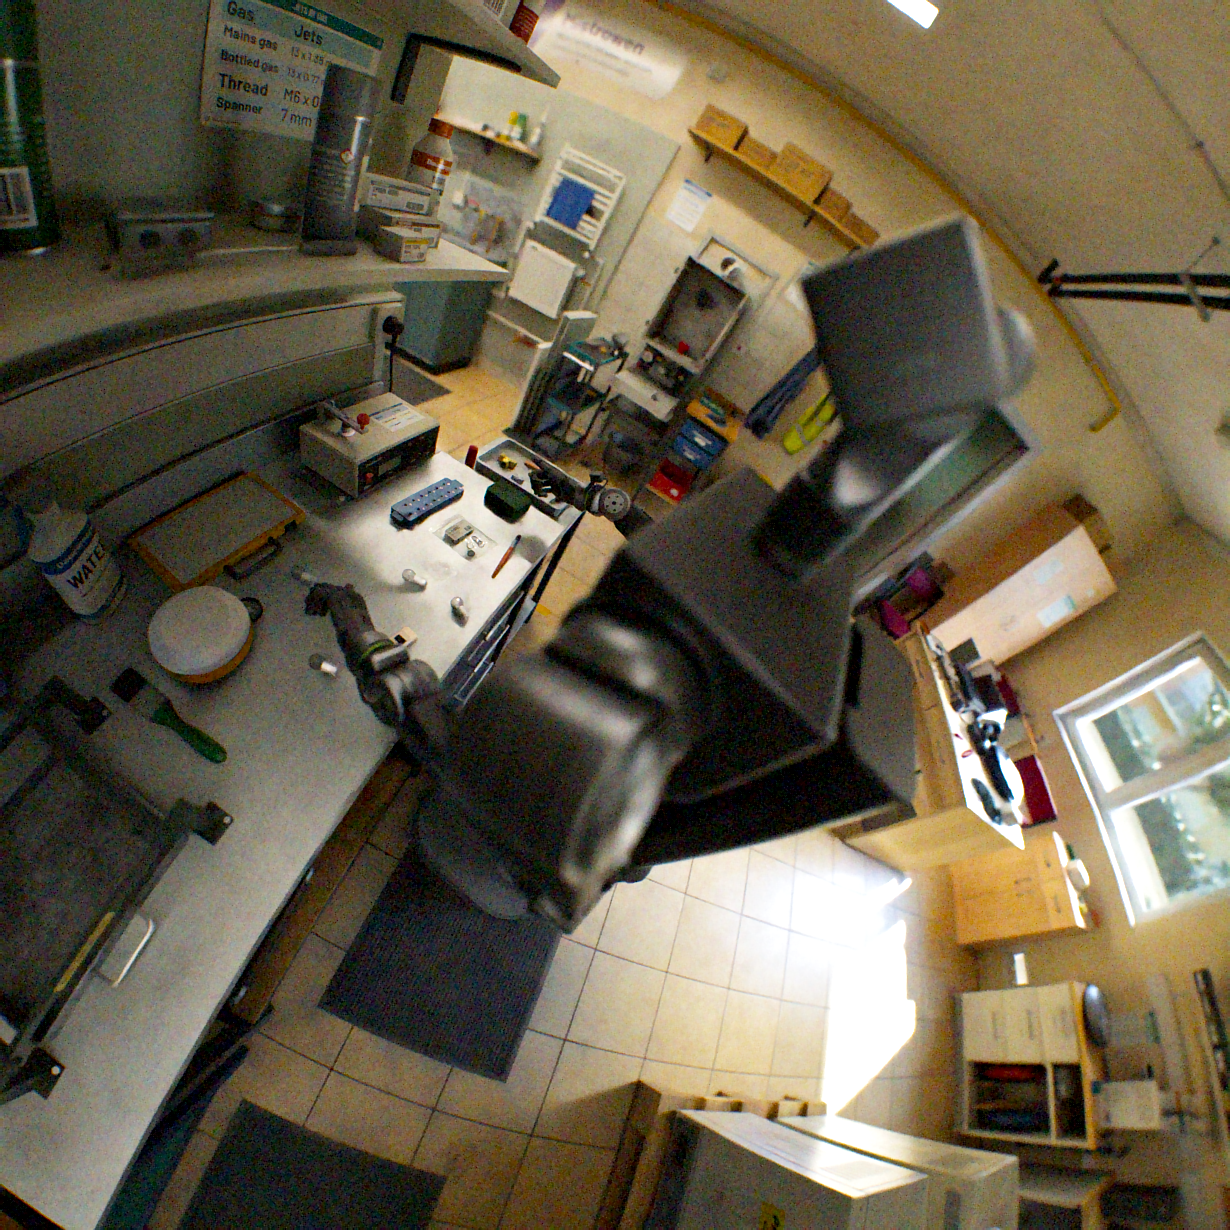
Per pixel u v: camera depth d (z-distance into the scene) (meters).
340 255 0.331
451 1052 0.779
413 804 1.140
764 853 1.680
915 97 0.957
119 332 0.261
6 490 0.177
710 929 1.356
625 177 1.742
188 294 0.191
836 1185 0.406
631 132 1.604
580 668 0.229
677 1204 0.546
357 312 0.578
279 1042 0.597
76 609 0.303
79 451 0.285
